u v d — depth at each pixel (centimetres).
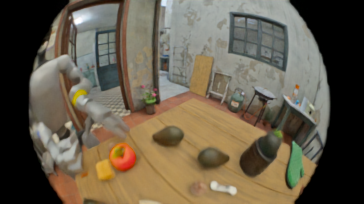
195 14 170.3
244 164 20.5
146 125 38.0
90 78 270.7
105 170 16.5
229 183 17.6
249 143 29.5
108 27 249.6
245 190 14.1
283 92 105.0
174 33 244.2
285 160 16.2
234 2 89.9
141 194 14.9
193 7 160.5
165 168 22.9
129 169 20.7
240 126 38.8
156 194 15.7
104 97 219.0
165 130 28.1
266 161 14.0
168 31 450.9
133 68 136.0
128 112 167.3
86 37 192.0
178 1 172.5
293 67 68.8
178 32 233.1
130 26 96.3
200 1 137.7
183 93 253.9
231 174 20.0
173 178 20.3
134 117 156.0
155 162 24.3
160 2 93.4
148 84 171.0
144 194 15.1
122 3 67.4
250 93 165.9
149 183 18.2
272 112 135.1
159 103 200.7
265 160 14.2
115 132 22.2
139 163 23.1
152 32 127.3
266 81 130.2
